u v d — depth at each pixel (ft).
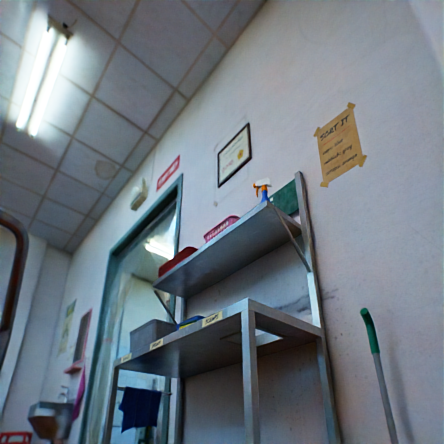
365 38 4.853
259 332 4.938
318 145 5.013
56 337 15.235
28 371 14.390
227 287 5.872
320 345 3.891
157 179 10.231
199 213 7.452
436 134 3.620
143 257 17.824
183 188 8.509
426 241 3.394
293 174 5.295
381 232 3.813
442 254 3.244
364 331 3.652
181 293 6.503
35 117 10.142
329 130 4.914
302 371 4.151
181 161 9.102
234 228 4.620
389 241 3.706
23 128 10.462
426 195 3.521
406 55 4.209
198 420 5.505
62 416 10.185
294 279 4.675
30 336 14.863
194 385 5.856
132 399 5.511
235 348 4.316
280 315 3.446
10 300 2.743
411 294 3.368
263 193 4.963
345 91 4.879
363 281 3.825
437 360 3.040
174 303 7.172
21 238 2.760
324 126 5.021
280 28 6.848
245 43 7.955
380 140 4.164
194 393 5.793
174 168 9.352
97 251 13.596
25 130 10.507
